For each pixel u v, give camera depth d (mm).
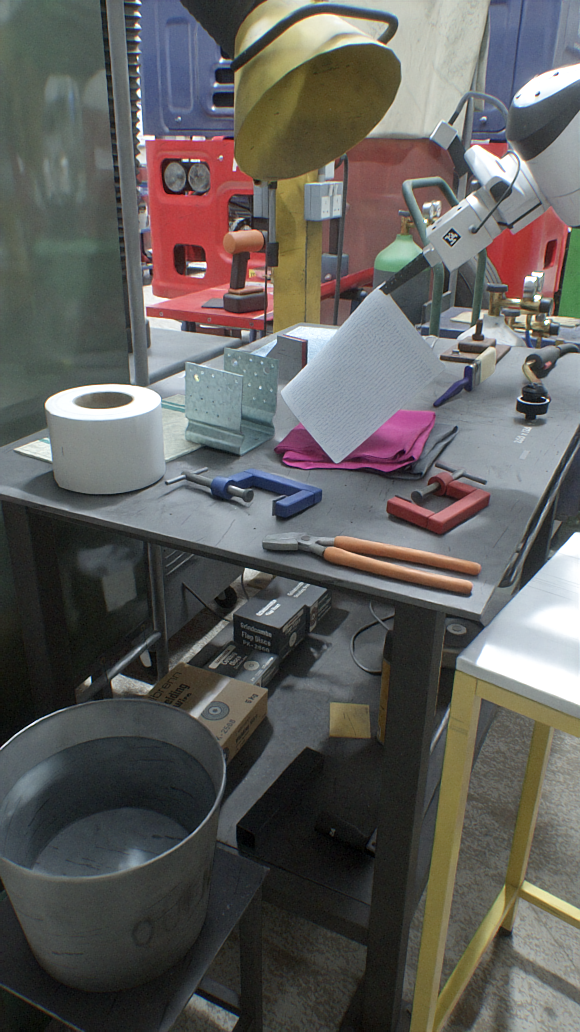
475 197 1025
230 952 1390
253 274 4438
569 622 888
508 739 1895
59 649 1270
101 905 799
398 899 1105
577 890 1513
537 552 1912
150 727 1020
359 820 1353
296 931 1429
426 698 946
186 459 1175
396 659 943
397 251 2691
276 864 1269
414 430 1225
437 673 971
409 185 1986
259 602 1808
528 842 1315
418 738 975
